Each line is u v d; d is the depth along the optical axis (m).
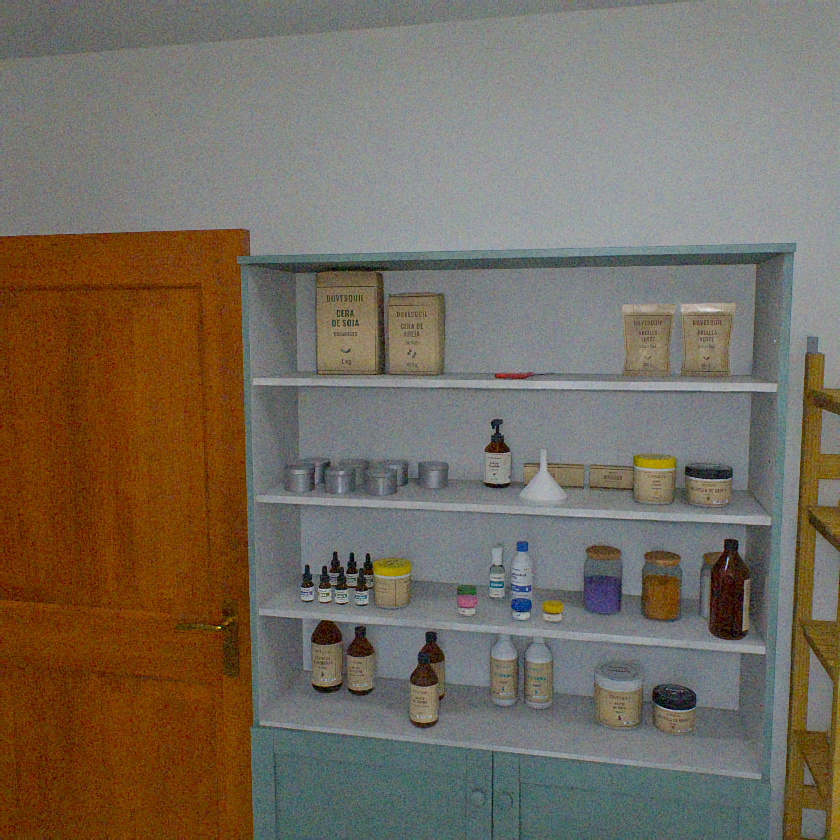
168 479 2.105
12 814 2.327
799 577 1.961
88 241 2.078
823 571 1.997
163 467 2.105
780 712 2.055
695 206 1.971
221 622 2.113
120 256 2.063
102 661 2.203
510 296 2.068
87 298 2.105
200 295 2.031
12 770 2.310
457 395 2.124
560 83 2.007
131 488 2.131
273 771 1.993
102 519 2.160
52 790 2.288
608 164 2.004
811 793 2.033
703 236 1.974
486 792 1.880
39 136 2.328
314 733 1.964
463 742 1.900
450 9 1.968
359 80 2.113
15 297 2.152
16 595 2.251
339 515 2.231
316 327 2.024
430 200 2.107
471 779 1.884
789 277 1.643
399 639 2.232
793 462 1.985
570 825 1.853
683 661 2.072
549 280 2.042
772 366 1.730
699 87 1.941
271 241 2.212
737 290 1.950
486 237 2.086
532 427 2.091
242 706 2.126
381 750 1.925
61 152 2.318
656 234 1.997
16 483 2.205
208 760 2.176
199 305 2.042
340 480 1.957
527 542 2.019
